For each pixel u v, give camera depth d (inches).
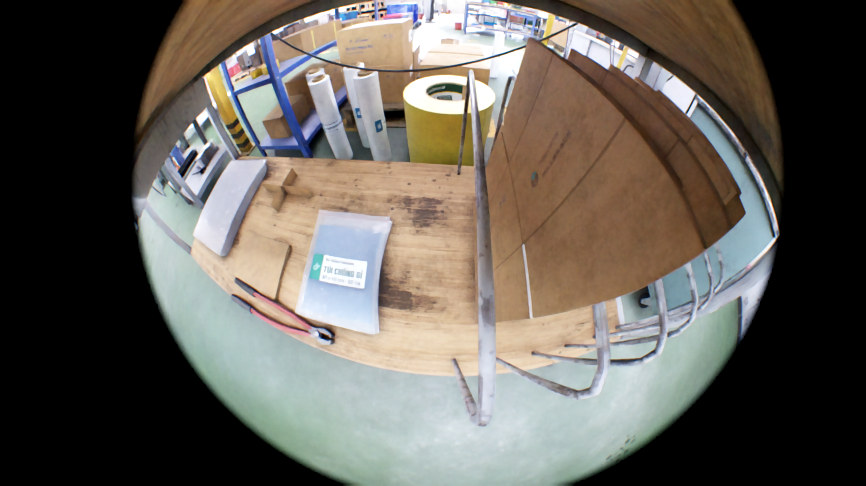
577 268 5.38
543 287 7.09
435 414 12.72
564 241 6.44
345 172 27.33
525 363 13.10
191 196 16.48
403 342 14.23
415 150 35.00
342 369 15.25
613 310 15.86
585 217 5.53
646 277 2.75
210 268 11.52
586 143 5.82
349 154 38.98
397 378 16.08
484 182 7.65
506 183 13.81
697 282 10.13
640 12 3.92
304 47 31.09
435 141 31.06
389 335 14.50
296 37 28.37
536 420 11.18
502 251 12.73
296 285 15.71
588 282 4.69
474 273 19.63
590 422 8.09
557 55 7.80
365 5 142.78
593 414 9.24
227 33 4.24
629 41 12.72
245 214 19.67
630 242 3.54
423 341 14.54
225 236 15.12
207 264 11.56
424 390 15.32
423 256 20.49
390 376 16.13
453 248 21.39
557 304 5.85
